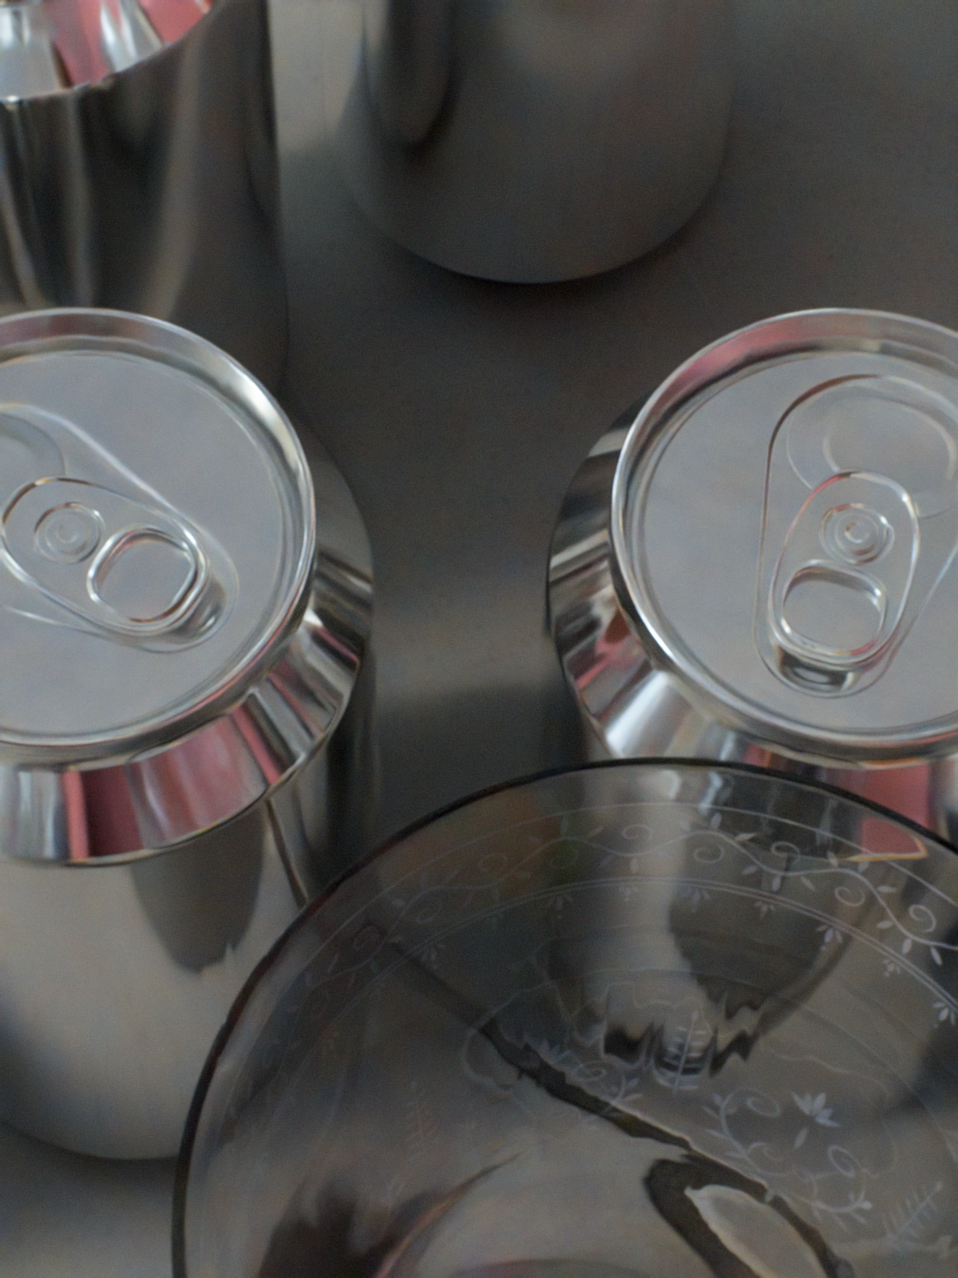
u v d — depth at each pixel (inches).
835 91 20.09
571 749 13.58
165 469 13.08
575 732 13.39
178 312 16.59
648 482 13.20
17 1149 16.68
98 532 12.93
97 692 12.59
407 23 17.06
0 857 12.75
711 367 13.31
